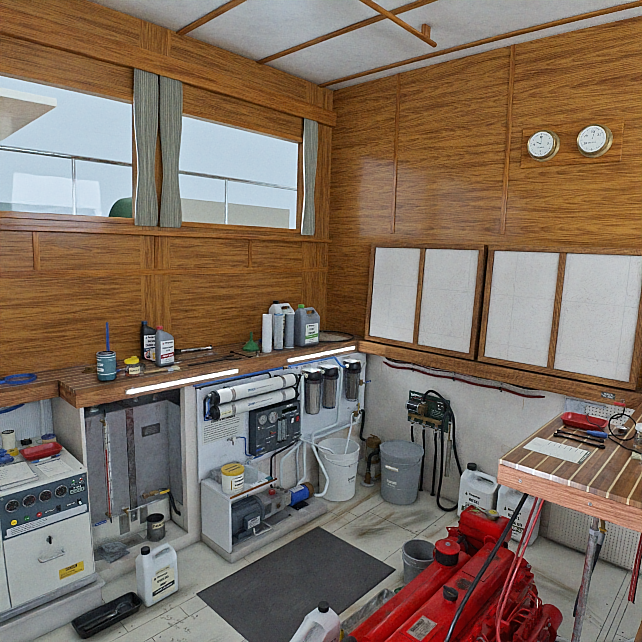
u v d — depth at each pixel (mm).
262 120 3357
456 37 2772
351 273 3867
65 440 2430
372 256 3581
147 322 2911
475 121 3042
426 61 3158
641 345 2406
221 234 3175
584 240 2663
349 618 2193
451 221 3224
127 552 2560
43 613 2038
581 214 2661
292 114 3507
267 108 3370
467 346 3093
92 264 2626
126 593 2295
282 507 3008
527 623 1748
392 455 3275
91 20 2445
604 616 2268
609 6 2296
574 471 1511
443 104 3184
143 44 2669
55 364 2542
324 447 3227
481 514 2295
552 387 2720
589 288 2581
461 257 3101
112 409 2590
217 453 2842
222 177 3826
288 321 3263
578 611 1565
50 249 2455
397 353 3453
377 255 3564
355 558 2717
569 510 2818
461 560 2101
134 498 2705
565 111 2665
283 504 3012
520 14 2450
